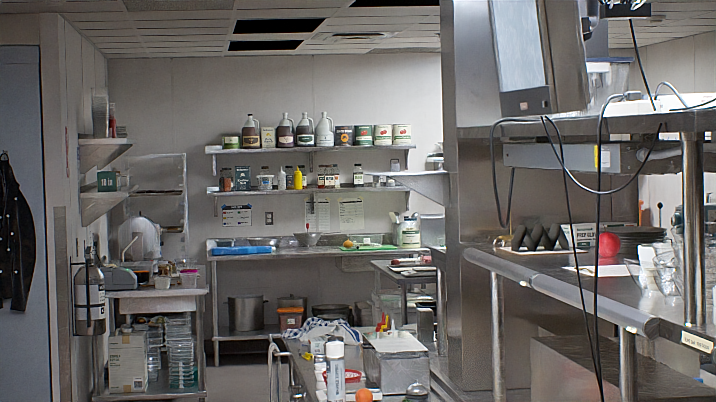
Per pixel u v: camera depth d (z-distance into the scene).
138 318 12.062
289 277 12.684
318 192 12.384
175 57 12.486
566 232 4.847
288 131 12.433
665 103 4.069
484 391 5.190
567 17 2.802
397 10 8.554
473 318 5.185
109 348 9.276
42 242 8.112
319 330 6.828
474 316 5.185
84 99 9.819
